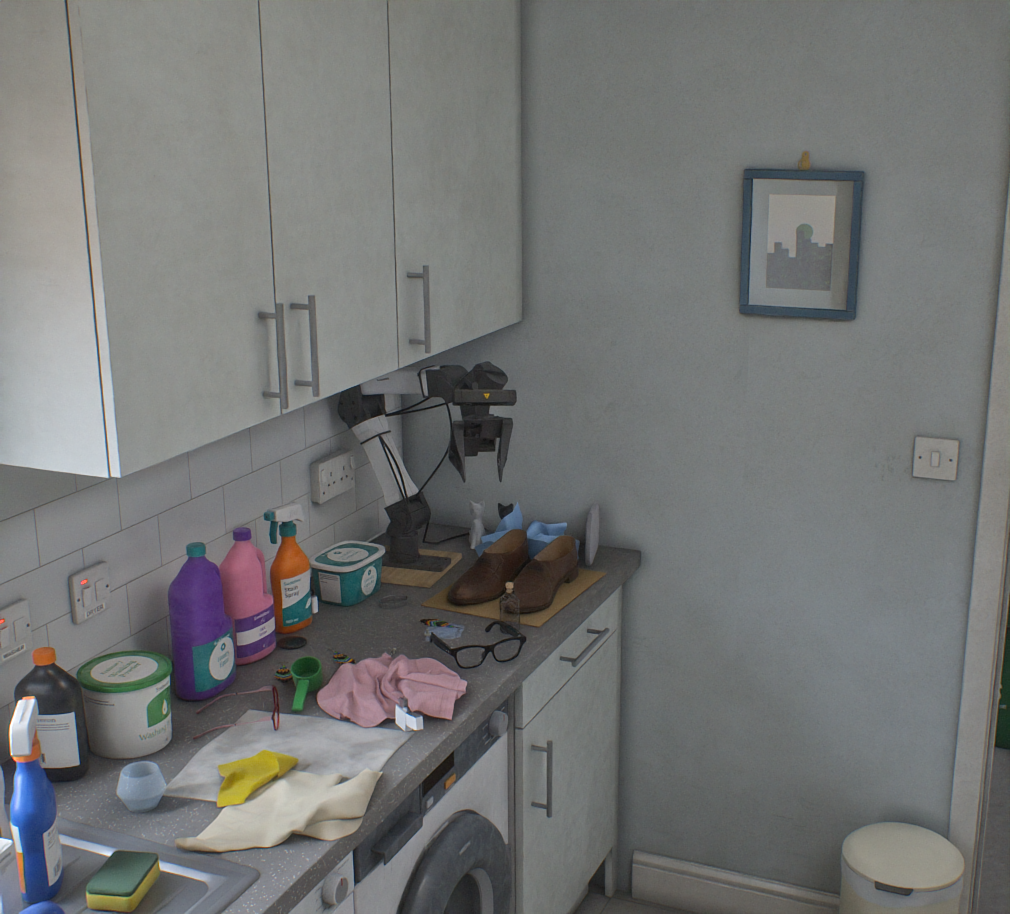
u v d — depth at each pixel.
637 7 2.803
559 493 3.165
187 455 2.518
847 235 2.739
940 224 2.675
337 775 2.087
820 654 3.008
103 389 1.828
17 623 2.138
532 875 2.798
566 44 2.884
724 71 2.766
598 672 3.054
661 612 3.139
